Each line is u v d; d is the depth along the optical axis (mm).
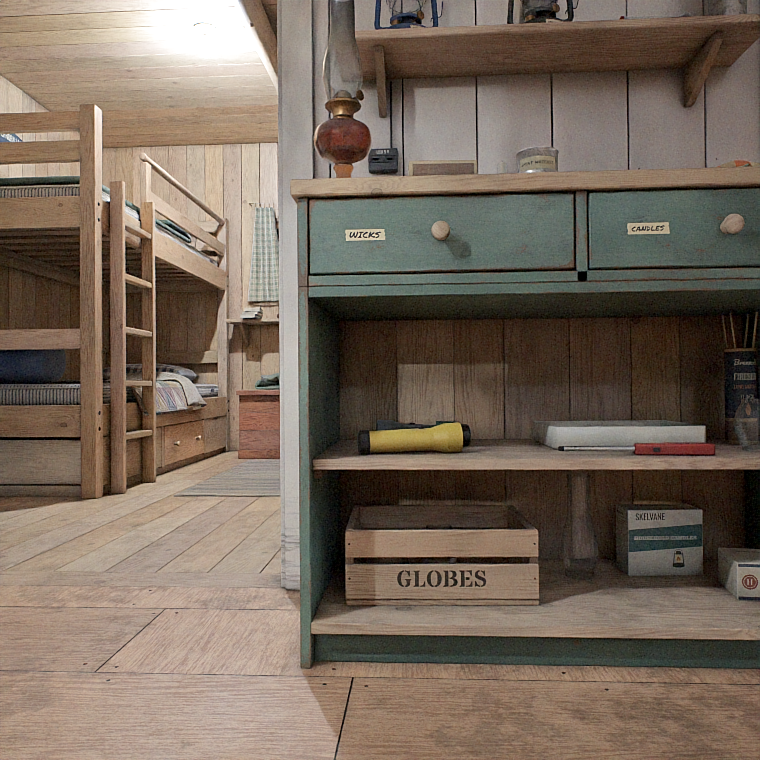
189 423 4082
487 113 1582
